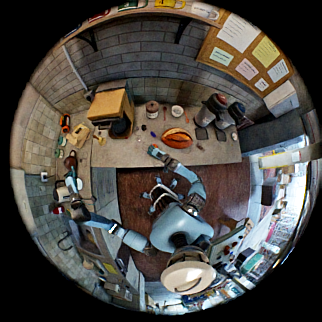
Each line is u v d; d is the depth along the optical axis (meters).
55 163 0.517
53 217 0.280
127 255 0.960
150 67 0.425
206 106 0.585
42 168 0.304
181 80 0.545
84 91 0.446
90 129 0.674
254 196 1.892
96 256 0.418
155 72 0.473
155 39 0.213
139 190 1.508
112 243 0.701
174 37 0.201
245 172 1.927
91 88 0.453
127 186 1.487
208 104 0.556
